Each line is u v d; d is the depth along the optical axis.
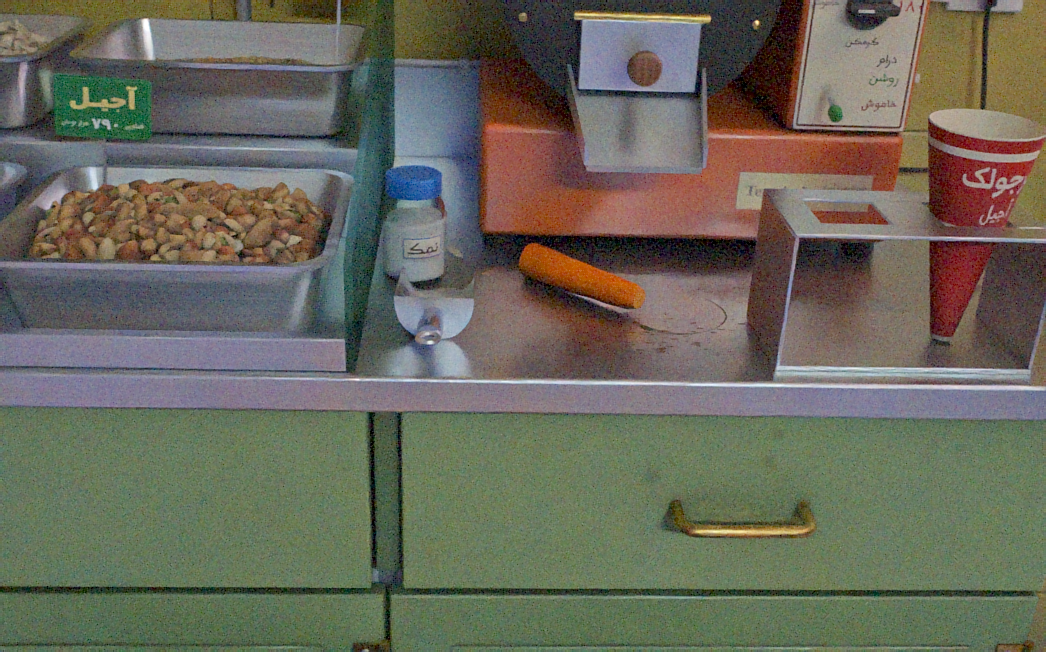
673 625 0.950
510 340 0.883
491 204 1.026
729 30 0.966
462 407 0.834
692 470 0.885
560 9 0.953
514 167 1.012
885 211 0.860
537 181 1.019
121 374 0.812
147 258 0.837
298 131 1.044
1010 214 0.865
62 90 0.932
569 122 1.010
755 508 0.903
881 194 0.896
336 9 1.238
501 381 0.827
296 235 0.898
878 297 0.988
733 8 0.959
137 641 0.932
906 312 0.962
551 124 1.004
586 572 0.922
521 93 1.095
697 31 0.957
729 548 0.918
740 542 0.916
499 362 0.849
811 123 1.006
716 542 0.915
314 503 0.882
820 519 0.910
